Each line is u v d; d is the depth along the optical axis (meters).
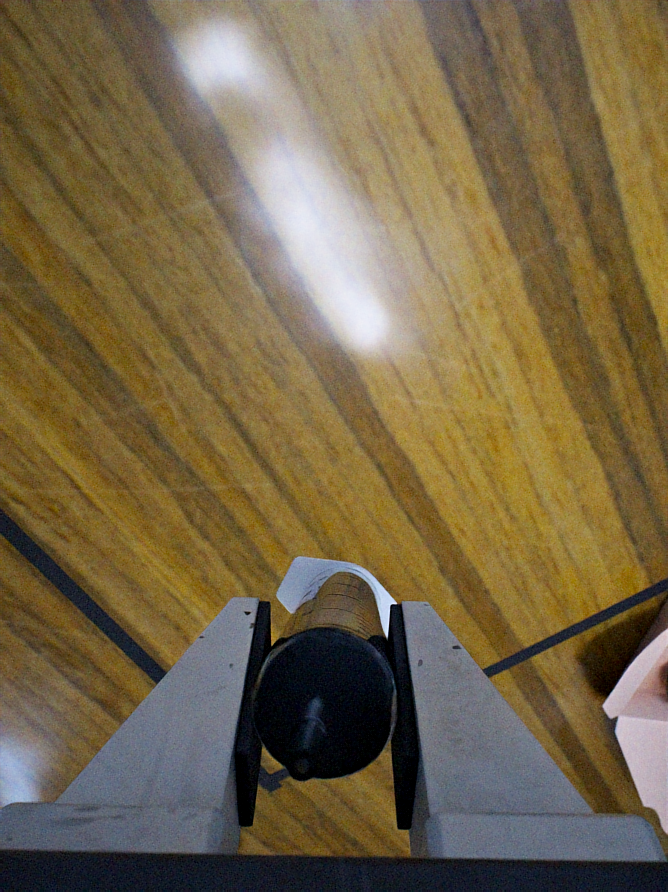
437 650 0.112
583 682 0.638
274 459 0.479
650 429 0.517
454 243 0.428
